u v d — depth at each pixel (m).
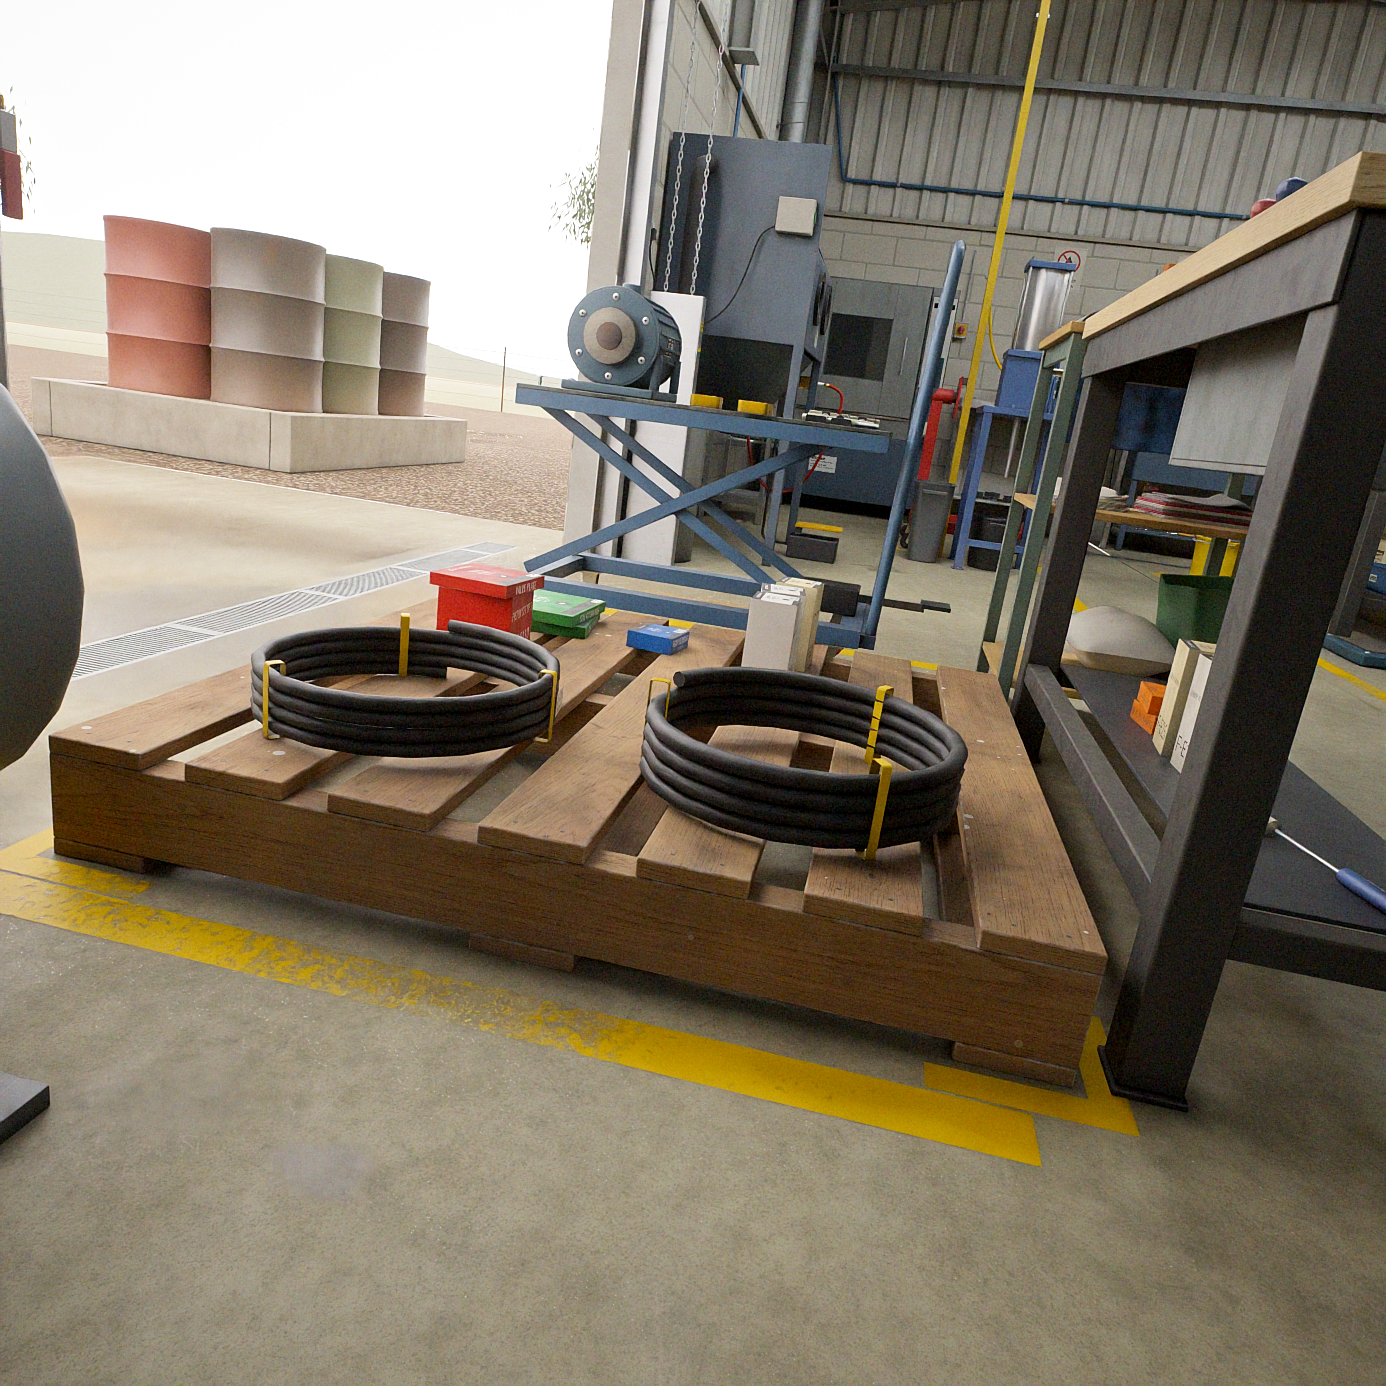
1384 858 1.137
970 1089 0.964
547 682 1.285
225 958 1.015
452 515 4.414
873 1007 1.008
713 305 3.940
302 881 1.109
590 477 3.686
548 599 1.986
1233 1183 0.884
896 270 7.475
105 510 3.418
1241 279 1.024
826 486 7.047
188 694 1.316
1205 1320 0.737
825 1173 0.832
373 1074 0.877
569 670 1.666
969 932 1.002
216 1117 0.805
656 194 3.794
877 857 1.096
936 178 7.278
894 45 7.105
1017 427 4.867
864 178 7.372
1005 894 1.047
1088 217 7.144
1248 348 1.167
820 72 7.169
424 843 1.066
